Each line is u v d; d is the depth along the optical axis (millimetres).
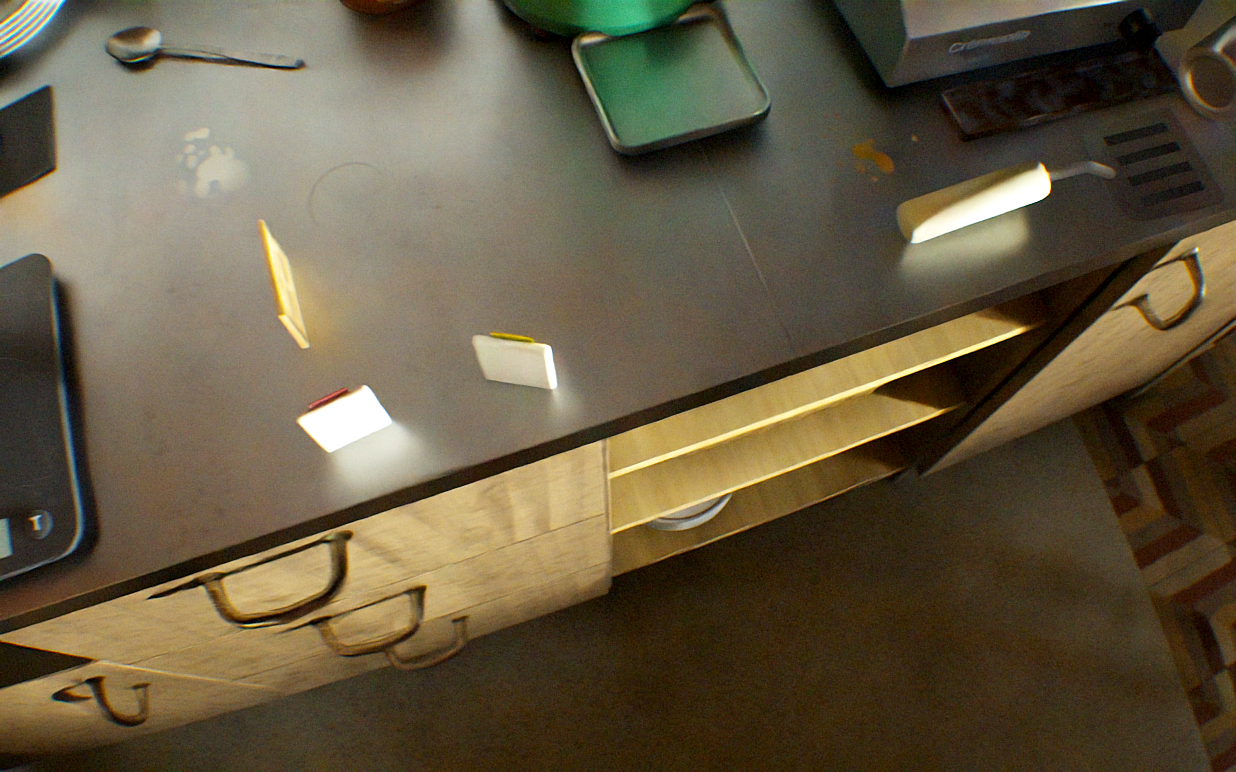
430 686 1328
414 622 807
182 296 553
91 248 566
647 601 1376
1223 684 1315
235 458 517
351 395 471
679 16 603
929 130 599
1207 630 1348
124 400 528
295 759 1284
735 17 631
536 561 891
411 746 1297
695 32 605
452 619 1050
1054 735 1297
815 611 1371
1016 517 1420
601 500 746
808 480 1330
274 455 518
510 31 625
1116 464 1450
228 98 607
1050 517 1419
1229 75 567
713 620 1366
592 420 526
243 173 585
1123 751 1283
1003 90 611
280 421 525
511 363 501
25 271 541
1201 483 1437
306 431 523
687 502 1051
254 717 1304
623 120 578
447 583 847
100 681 749
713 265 561
